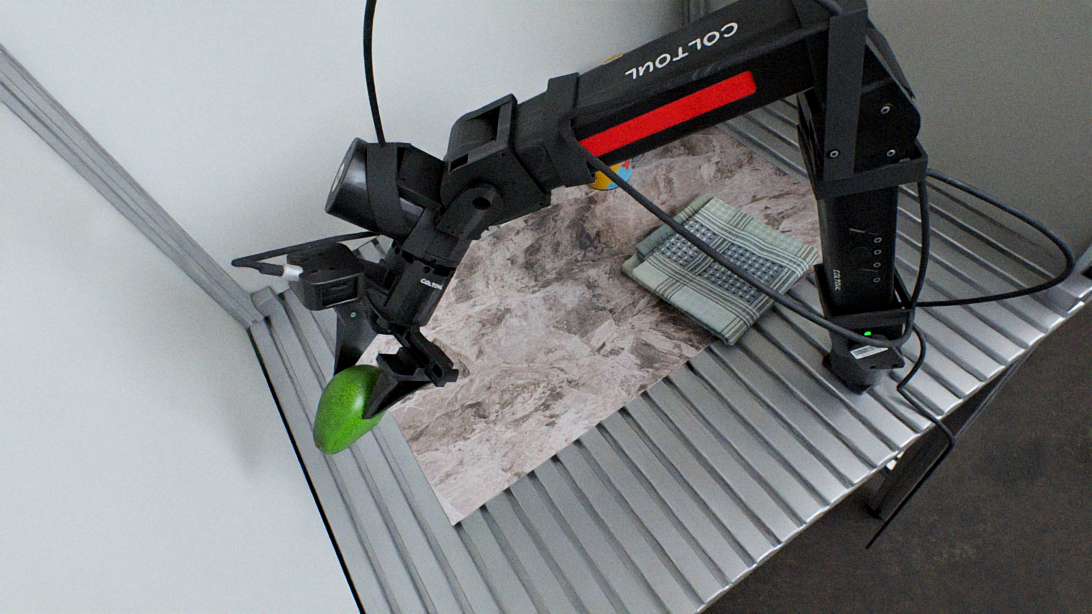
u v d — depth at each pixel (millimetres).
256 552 502
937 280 722
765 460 642
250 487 569
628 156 414
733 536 611
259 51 694
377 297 507
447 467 703
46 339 409
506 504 668
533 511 658
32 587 280
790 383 684
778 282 733
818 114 364
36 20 575
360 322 566
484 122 444
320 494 717
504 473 686
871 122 368
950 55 685
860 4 307
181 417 524
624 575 605
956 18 657
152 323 588
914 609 1229
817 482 620
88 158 649
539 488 684
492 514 665
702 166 895
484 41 835
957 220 764
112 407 434
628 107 383
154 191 728
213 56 672
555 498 661
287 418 786
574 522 643
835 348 594
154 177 718
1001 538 1270
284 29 693
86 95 633
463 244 501
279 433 743
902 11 704
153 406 490
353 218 465
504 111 432
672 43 383
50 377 388
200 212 774
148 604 345
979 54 657
